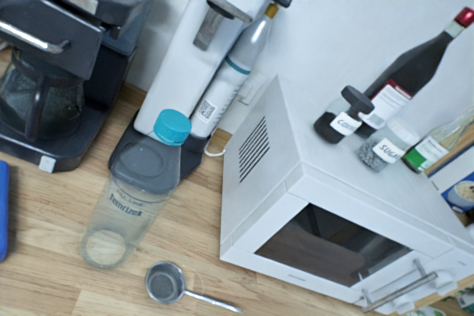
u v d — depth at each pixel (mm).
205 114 672
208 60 564
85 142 551
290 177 459
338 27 671
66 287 416
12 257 407
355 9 648
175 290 494
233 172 690
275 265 578
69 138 538
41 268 416
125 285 459
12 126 490
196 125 693
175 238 565
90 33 374
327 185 442
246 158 652
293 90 668
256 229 508
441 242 527
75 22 366
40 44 350
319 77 746
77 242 465
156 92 609
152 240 537
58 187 512
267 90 712
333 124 522
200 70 577
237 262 573
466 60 716
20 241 425
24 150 488
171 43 552
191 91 605
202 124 687
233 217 587
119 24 391
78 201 513
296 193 452
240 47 583
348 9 648
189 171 680
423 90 766
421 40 688
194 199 661
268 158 555
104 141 639
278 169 503
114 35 401
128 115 740
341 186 463
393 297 567
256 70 736
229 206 628
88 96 631
